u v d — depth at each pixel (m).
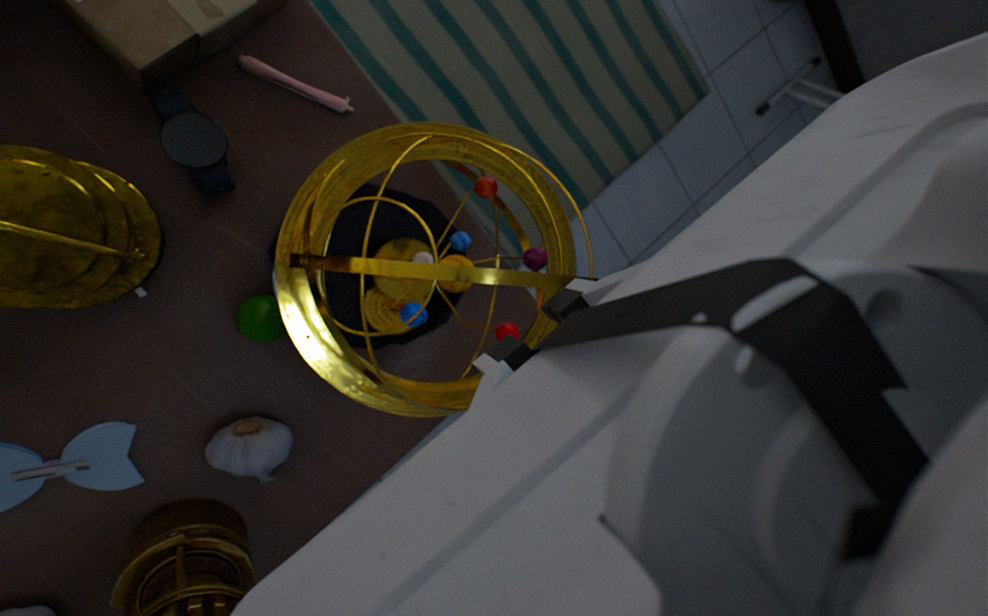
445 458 0.110
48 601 0.427
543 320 0.402
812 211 0.103
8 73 0.390
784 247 0.098
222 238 0.461
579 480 0.085
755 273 0.070
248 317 0.438
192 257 0.452
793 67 1.883
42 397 0.414
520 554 0.079
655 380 0.068
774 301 0.066
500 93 1.378
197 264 0.454
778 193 0.117
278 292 0.317
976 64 0.105
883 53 1.838
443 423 1.389
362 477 0.535
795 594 0.073
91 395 0.428
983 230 0.068
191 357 0.458
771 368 0.069
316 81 0.485
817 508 0.069
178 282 0.449
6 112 0.391
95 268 0.233
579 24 1.467
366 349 0.526
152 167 0.434
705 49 1.688
